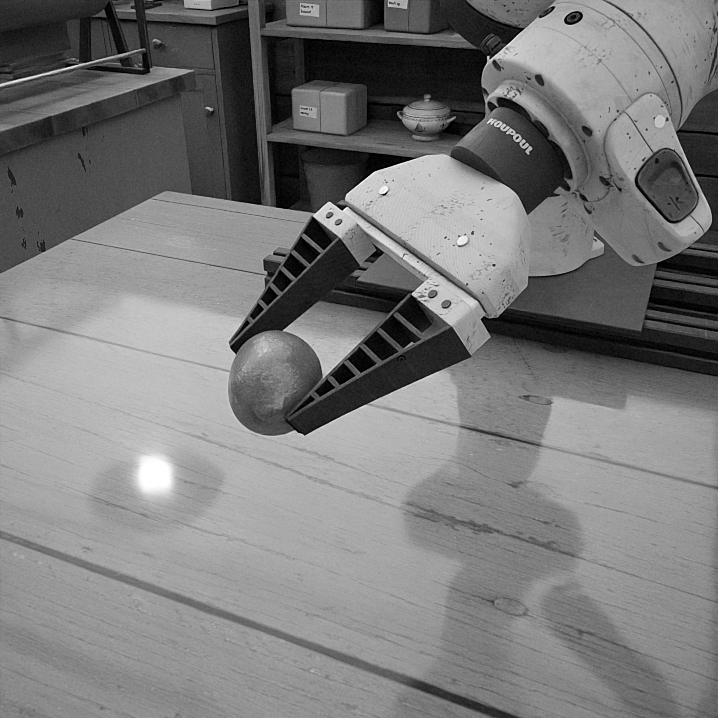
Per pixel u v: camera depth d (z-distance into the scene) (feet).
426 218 1.201
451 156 1.264
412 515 1.894
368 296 2.825
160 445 2.139
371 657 1.539
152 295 2.954
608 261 2.852
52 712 1.439
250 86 10.262
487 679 1.496
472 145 1.190
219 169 10.225
